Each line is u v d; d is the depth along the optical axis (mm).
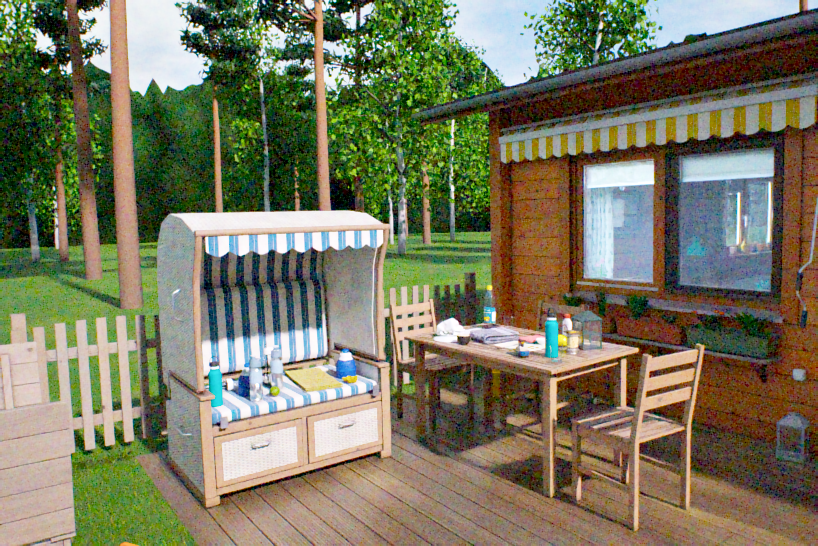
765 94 3759
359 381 3993
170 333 3738
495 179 5850
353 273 4176
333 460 3802
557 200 5431
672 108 4271
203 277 4042
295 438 3630
